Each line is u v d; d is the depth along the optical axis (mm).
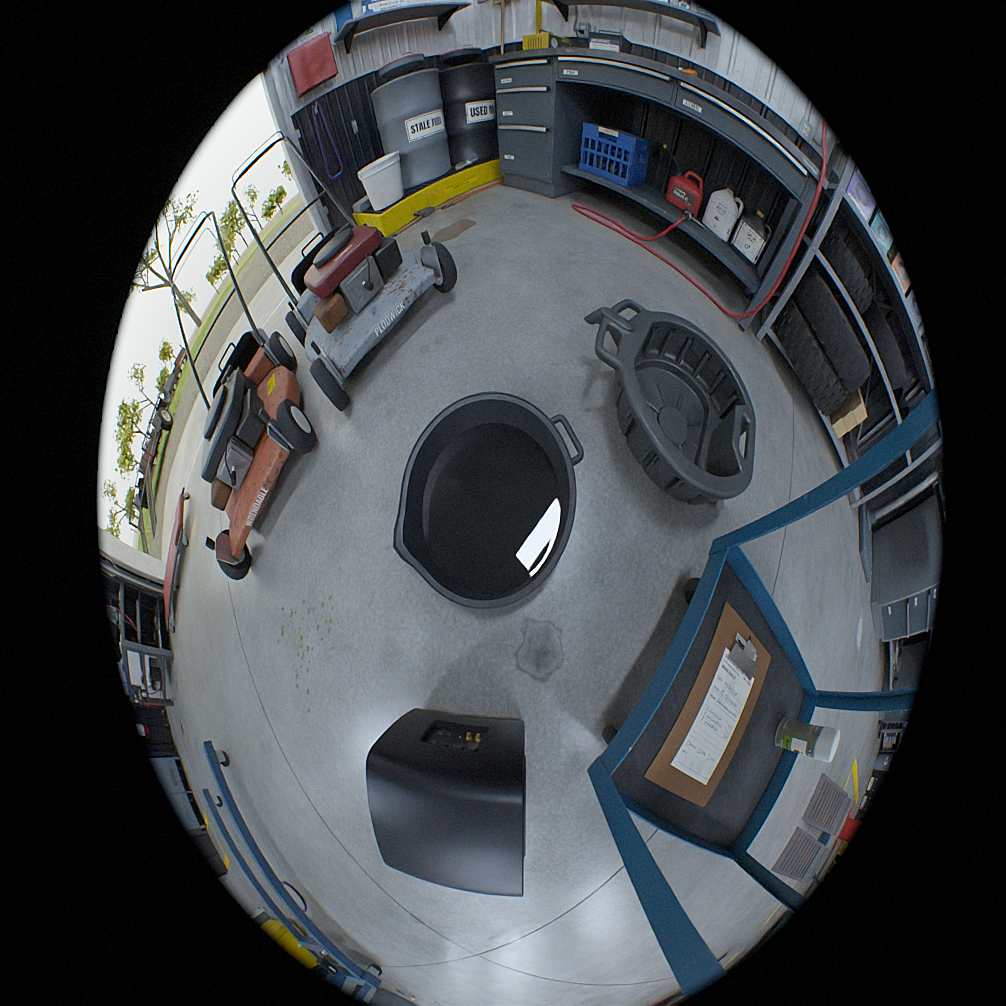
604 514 567
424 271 642
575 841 352
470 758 282
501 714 458
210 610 459
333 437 645
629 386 473
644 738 316
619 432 623
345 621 505
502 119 735
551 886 301
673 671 308
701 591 362
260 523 574
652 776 289
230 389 370
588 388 659
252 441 456
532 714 457
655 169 814
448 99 641
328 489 599
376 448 626
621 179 807
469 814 212
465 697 468
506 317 741
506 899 284
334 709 438
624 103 552
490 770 262
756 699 299
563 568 538
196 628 411
